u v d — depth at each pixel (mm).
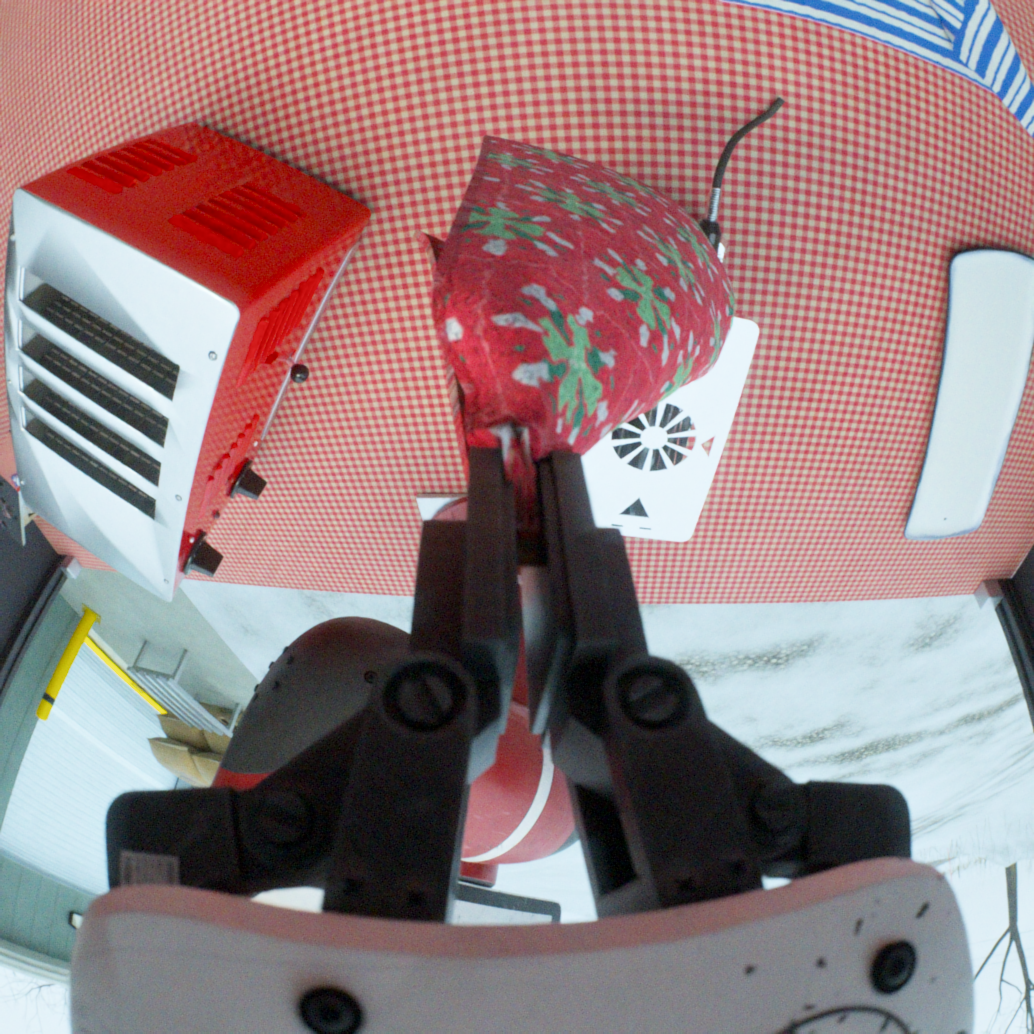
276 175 330
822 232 353
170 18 226
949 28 147
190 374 268
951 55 176
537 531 83
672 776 52
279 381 474
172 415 292
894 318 390
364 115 332
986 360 377
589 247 135
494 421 95
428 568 78
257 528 718
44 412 298
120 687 3942
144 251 212
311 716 268
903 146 270
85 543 420
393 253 425
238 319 242
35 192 172
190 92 296
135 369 283
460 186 377
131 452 347
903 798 55
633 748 54
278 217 294
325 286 407
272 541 735
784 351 443
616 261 140
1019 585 575
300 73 299
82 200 196
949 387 413
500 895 399
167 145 266
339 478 629
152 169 244
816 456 519
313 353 507
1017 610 563
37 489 370
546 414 88
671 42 264
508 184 153
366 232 412
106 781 3500
